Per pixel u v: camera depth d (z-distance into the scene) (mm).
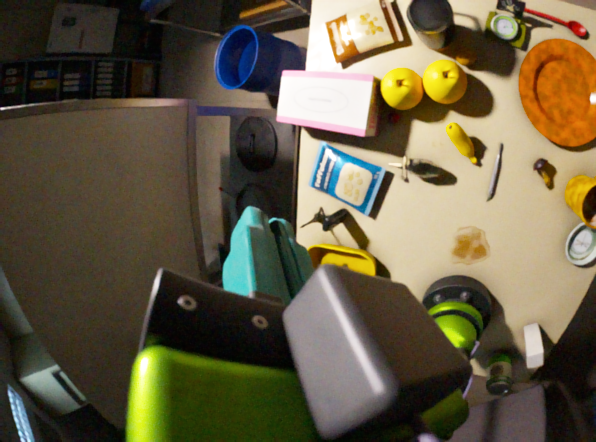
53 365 1016
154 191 643
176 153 692
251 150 1382
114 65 1909
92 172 461
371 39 479
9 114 224
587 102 308
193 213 782
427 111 485
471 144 428
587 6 606
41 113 305
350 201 572
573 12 278
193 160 751
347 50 512
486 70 410
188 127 711
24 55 1022
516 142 406
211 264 1826
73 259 415
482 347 486
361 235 608
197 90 2031
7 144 232
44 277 327
